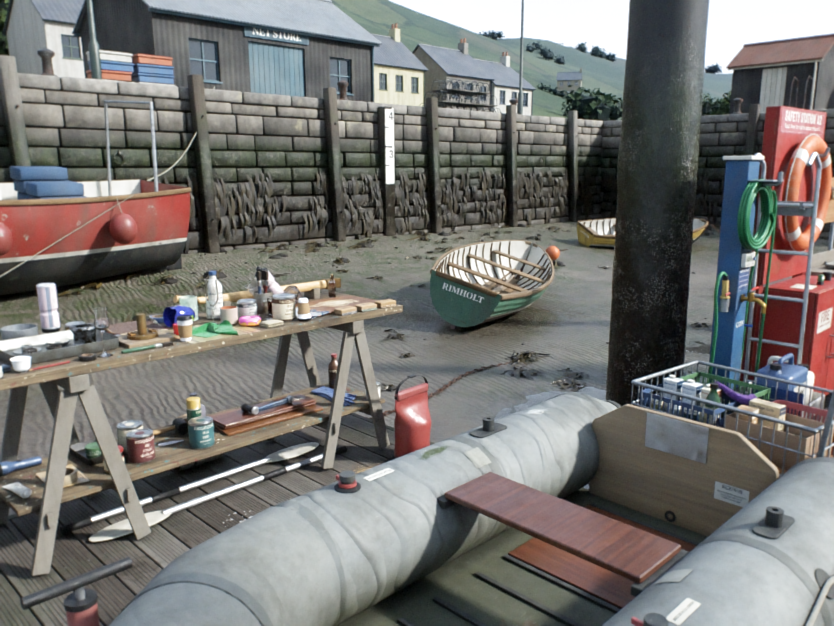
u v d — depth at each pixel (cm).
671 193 374.3
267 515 185.2
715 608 147.6
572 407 271.6
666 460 247.6
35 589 264.4
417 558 201.3
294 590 166.6
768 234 377.8
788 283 427.6
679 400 332.7
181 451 322.5
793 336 408.3
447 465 220.9
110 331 310.5
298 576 169.6
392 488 205.0
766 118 395.5
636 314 391.7
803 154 399.8
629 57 376.5
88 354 277.5
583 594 206.9
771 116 393.5
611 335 410.1
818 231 434.9
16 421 307.9
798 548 172.9
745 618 147.3
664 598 151.5
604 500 266.9
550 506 200.1
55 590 176.1
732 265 373.9
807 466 219.6
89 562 282.2
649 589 160.3
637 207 381.0
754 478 226.6
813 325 399.9
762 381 355.7
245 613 147.0
